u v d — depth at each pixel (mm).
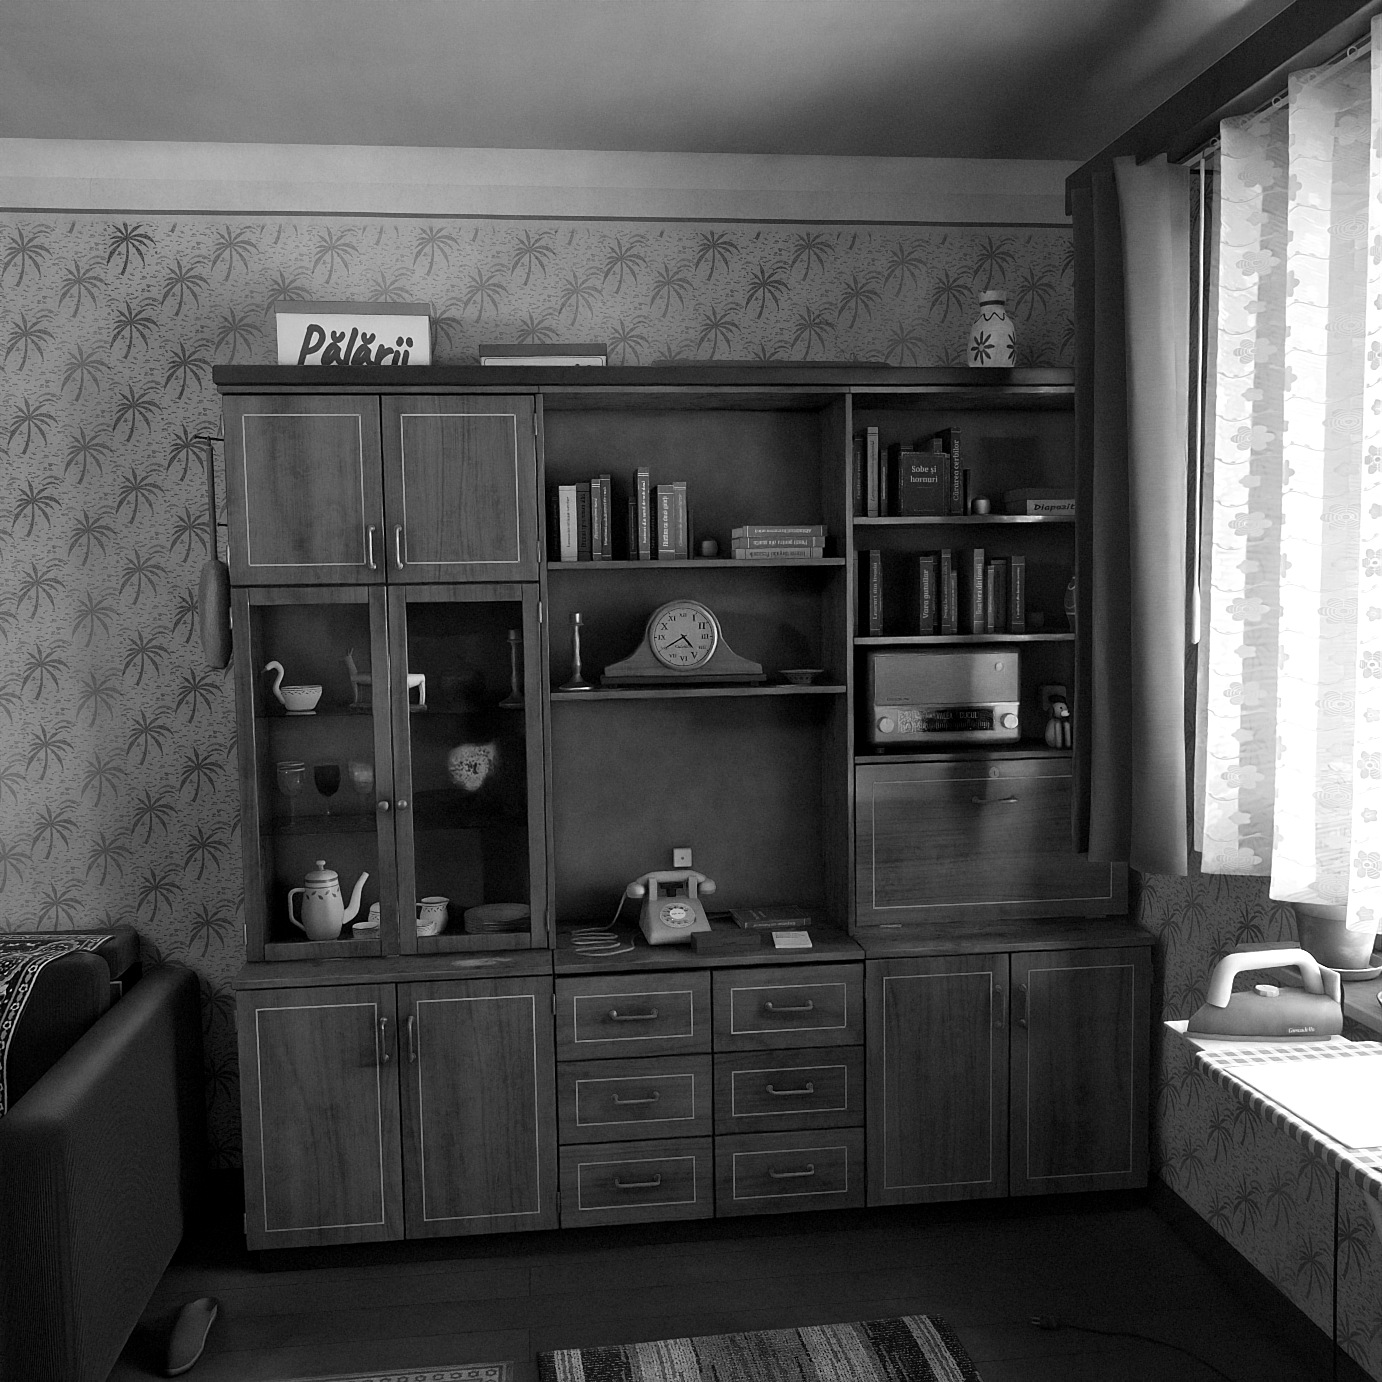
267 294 3319
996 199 3511
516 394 3120
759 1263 3134
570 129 3160
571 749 3482
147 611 3347
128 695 3358
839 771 3355
